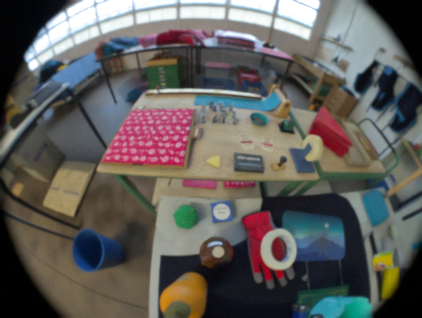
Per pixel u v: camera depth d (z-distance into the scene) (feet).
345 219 1.366
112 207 3.552
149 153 1.523
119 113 6.258
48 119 6.108
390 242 1.054
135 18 6.916
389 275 0.660
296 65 10.720
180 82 6.526
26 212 2.480
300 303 0.798
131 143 1.596
